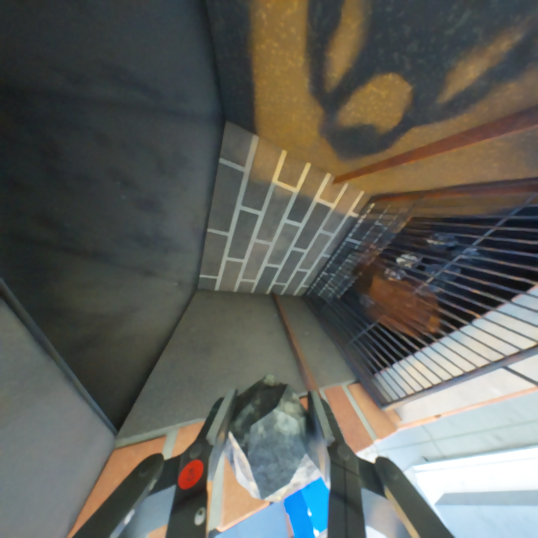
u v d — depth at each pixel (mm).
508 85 107
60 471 92
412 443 775
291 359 313
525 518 396
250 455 74
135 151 272
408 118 154
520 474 456
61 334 217
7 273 245
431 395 237
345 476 57
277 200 355
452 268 356
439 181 249
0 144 232
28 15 129
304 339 381
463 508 480
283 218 391
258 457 73
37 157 248
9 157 241
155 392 203
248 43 128
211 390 223
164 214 345
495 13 80
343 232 468
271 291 552
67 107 226
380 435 241
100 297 294
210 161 307
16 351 54
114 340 246
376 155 229
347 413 259
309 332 412
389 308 289
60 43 150
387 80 125
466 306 342
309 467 77
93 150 259
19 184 262
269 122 224
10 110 216
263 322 399
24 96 212
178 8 124
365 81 131
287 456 75
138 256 389
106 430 136
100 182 286
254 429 79
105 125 245
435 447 702
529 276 281
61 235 321
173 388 213
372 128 180
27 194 272
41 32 141
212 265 419
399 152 208
